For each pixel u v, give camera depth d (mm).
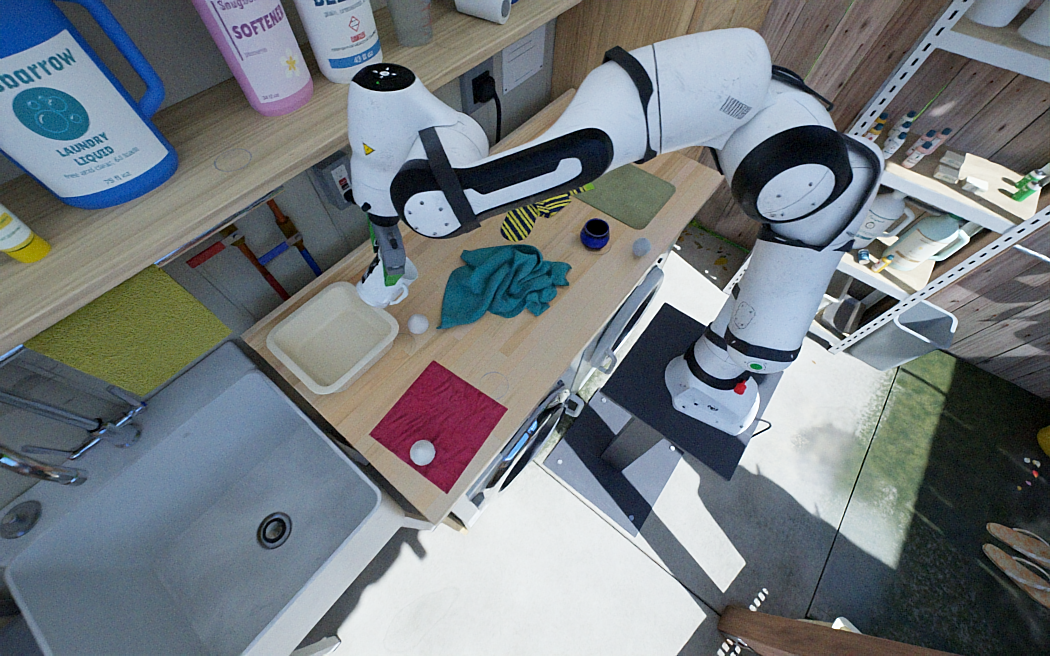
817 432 1788
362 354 918
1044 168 1326
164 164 551
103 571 893
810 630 1041
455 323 941
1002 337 1777
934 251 1519
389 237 607
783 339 613
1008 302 1677
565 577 1502
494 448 823
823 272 557
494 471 1101
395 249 615
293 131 623
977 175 1356
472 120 516
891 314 1670
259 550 1033
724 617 1426
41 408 693
